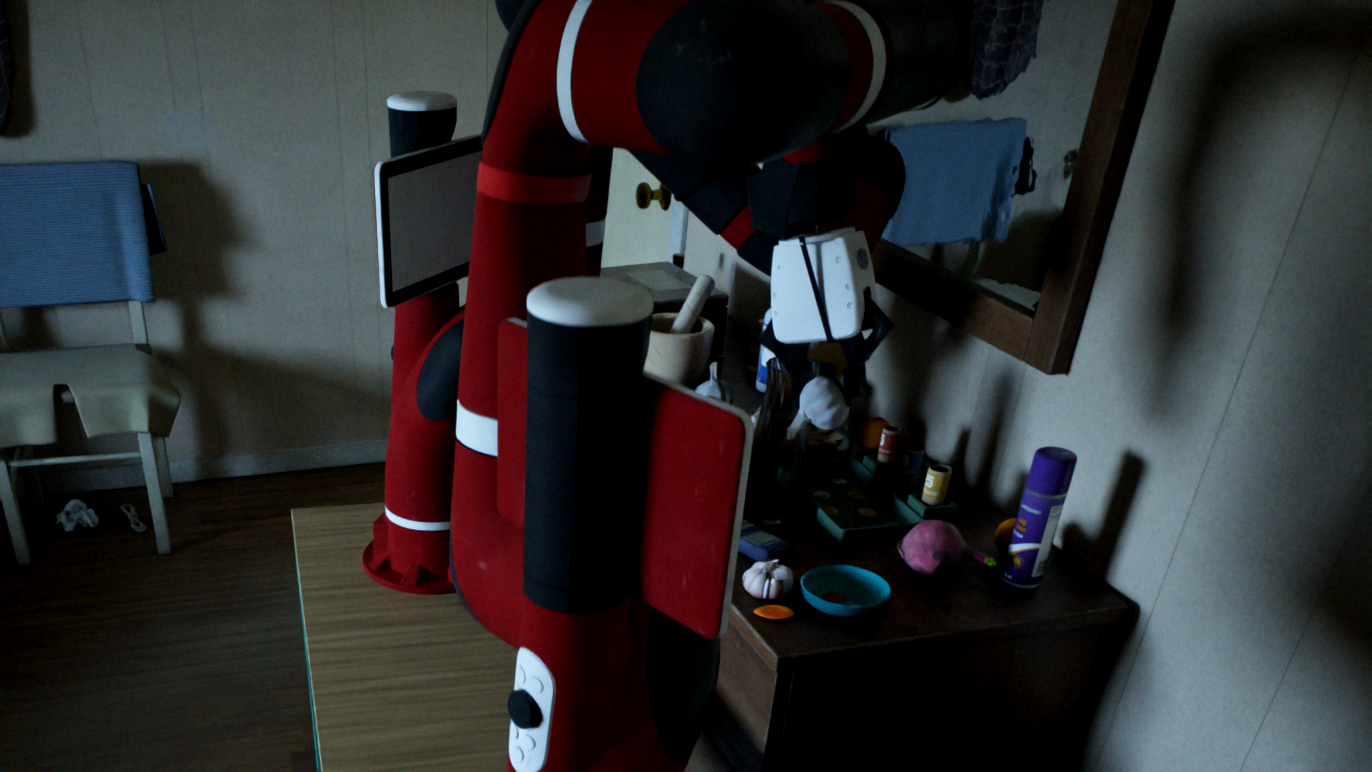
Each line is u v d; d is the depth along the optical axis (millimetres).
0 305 3225
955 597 1478
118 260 3216
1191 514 1375
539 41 861
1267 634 1301
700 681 958
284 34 3128
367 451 3816
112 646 2944
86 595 3146
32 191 3083
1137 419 1431
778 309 1285
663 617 955
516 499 973
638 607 957
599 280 813
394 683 1533
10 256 3159
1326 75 1144
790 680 1411
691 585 840
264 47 3133
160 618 3053
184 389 3571
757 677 1448
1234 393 1297
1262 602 1301
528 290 957
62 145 3139
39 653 2916
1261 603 1302
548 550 870
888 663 1432
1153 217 1364
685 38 802
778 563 1523
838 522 1634
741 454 767
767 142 825
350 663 1570
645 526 856
